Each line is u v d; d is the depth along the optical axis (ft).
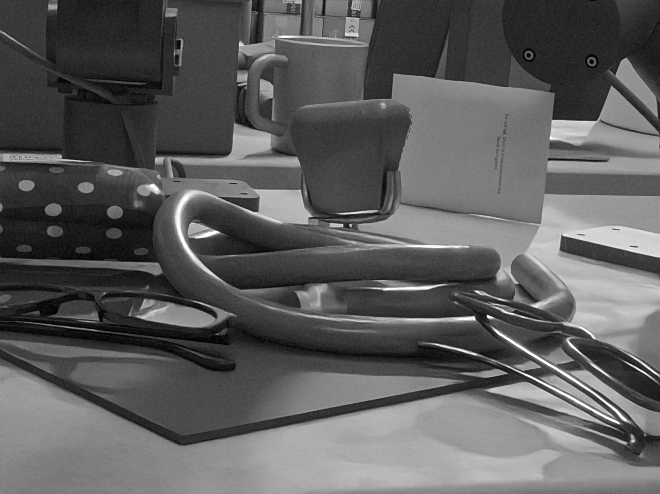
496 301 2.354
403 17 4.728
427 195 3.731
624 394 2.021
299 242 2.963
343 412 2.118
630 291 3.011
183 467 1.867
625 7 2.274
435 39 4.809
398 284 2.917
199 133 4.276
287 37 4.504
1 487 1.758
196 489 1.799
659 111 3.139
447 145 3.688
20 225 2.657
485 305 2.228
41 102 4.116
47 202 2.662
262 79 5.187
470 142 3.662
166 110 4.232
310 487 1.833
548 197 4.039
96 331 2.337
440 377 2.283
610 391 2.325
